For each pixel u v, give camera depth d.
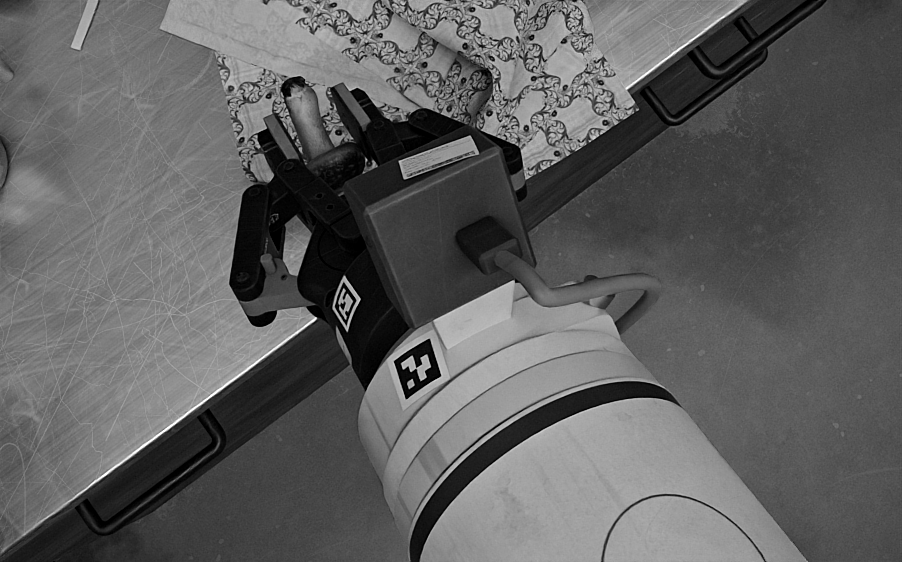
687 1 0.579
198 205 0.568
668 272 1.466
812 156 1.482
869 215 1.473
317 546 1.428
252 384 0.802
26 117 0.574
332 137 0.557
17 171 0.571
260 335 0.560
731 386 1.448
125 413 0.556
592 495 0.252
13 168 0.571
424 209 0.257
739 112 1.490
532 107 0.565
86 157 0.571
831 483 1.432
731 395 1.446
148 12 0.580
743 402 1.445
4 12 0.581
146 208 0.568
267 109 0.567
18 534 0.550
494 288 0.277
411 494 0.288
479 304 0.284
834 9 1.506
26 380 0.558
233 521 1.432
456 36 0.529
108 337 0.561
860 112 1.489
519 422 0.271
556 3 0.554
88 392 0.557
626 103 0.571
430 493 0.278
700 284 1.463
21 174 0.571
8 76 0.550
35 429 0.556
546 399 0.274
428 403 0.290
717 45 0.872
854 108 1.489
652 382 0.294
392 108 0.564
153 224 0.567
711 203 1.476
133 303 0.563
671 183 1.479
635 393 0.281
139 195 0.569
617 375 0.287
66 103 0.575
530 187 0.881
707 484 0.260
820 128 1.487
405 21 0.552
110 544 1.430
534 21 0.561
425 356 0.299
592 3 0.579
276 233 0.419
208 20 0.576
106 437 0.555
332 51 0.572
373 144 0.416
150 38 0.579
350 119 0.437
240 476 1.439
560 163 0.871
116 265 0.565
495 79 0.520
